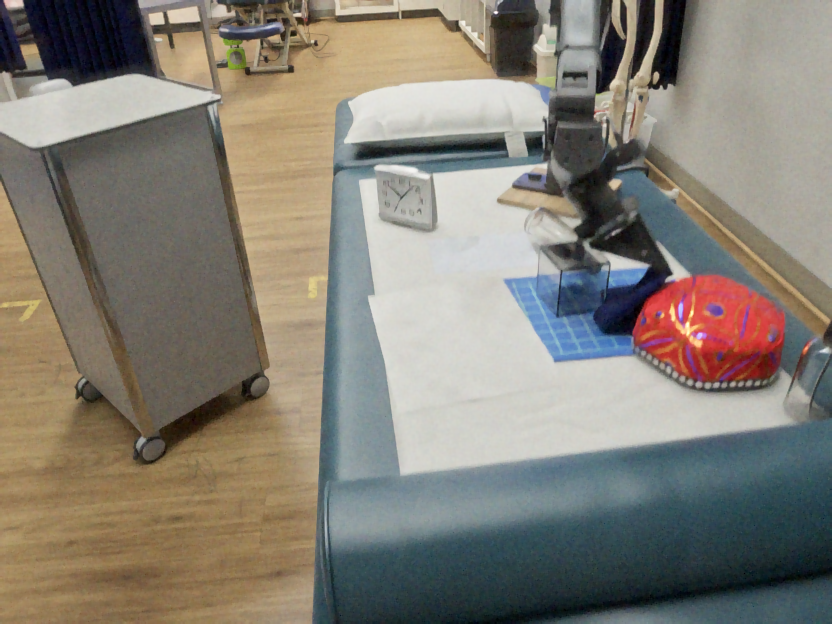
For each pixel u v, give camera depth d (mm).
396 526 547
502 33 4927
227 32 4812
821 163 2096
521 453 715
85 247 1386
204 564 1449
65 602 1381
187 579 1418
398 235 1187
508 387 809
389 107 1569
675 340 783
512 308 955
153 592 1394
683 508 557
